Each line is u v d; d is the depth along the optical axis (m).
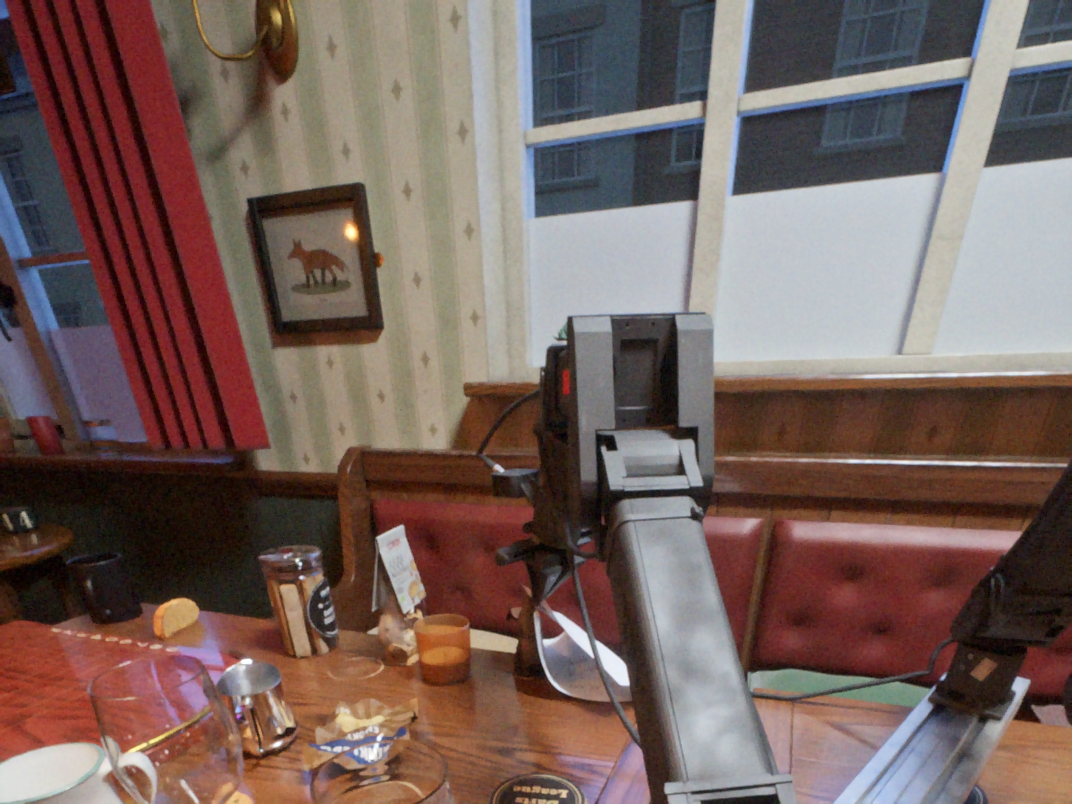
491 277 1.259
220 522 1.804
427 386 1.383
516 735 0.696
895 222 1.083
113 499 1.912
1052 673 1.140
